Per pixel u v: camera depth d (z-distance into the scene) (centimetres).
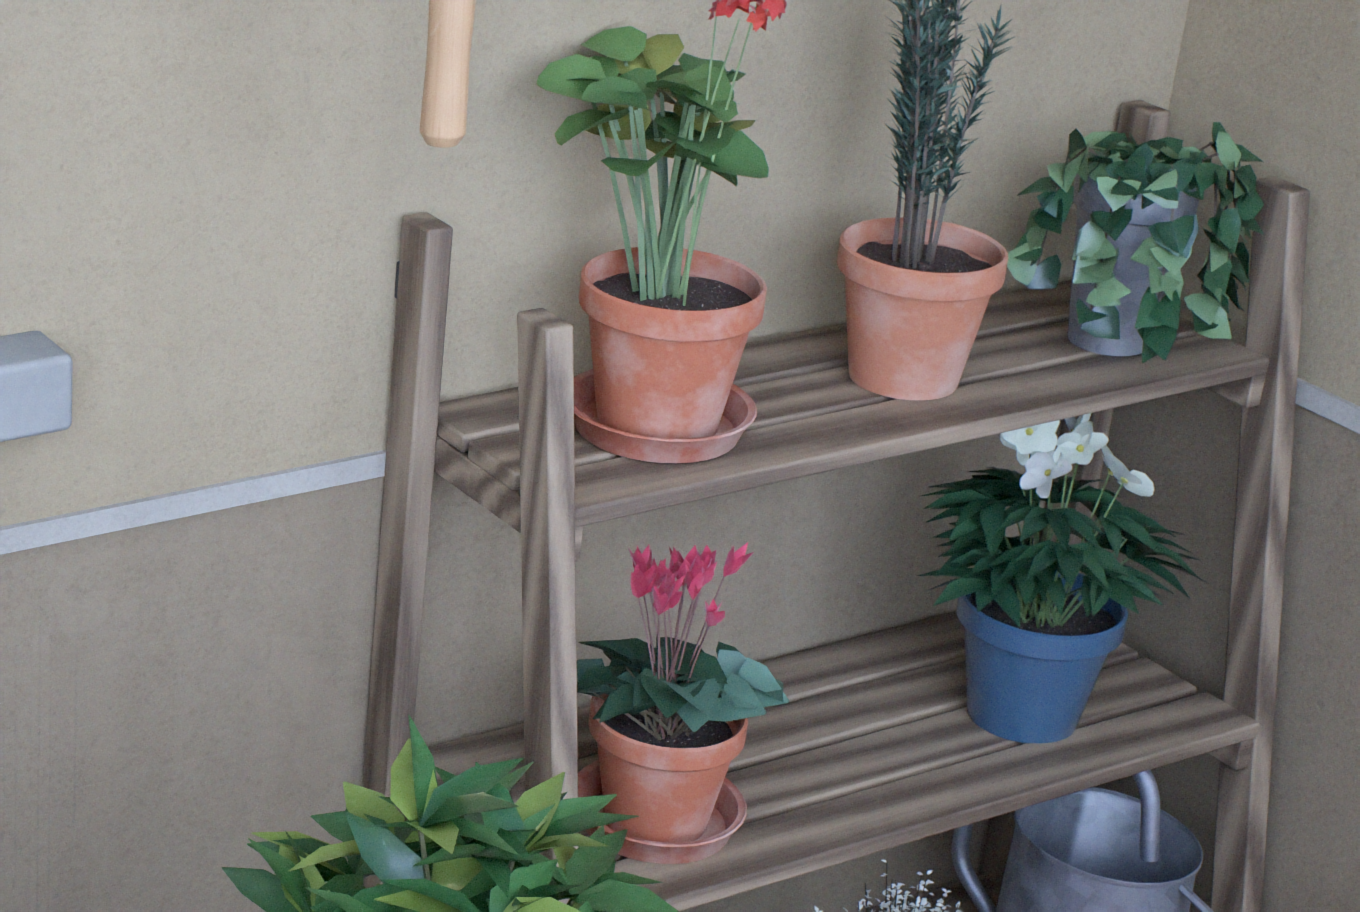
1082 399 227.2
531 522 205.2
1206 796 261.0
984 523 231.1
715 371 210.8
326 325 215.1
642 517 239.2
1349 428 238.3
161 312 207.3
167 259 205.6
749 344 234.7
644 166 204.0
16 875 222.2
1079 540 261.9
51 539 210.2
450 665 235.5
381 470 222.8
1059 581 234.4
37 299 201.7
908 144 221.5
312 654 227.6
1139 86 247.4
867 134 234.1
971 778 234.7
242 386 213.6
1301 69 236.6
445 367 222.5
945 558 260.2
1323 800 248.6
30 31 192.6
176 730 224.0
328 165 209.1
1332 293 238.0
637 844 220.2
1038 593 239.2
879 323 222.8
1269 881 256.0
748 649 252.3
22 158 196.4
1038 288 232.5
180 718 223.7
